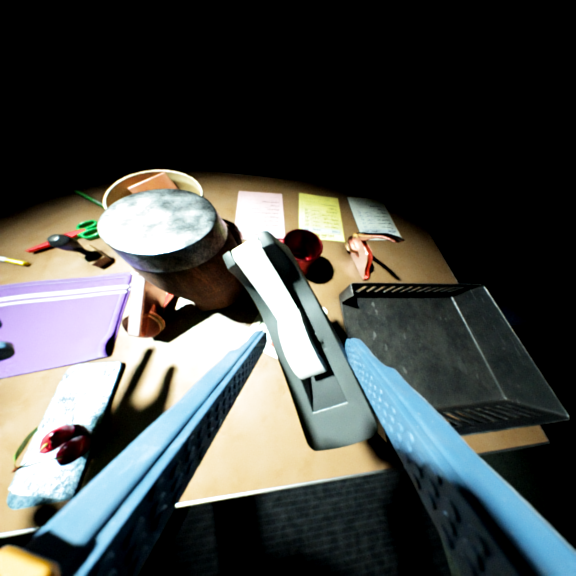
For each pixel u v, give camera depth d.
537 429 0.255
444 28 0.971
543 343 0.901
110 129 1.383
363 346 0.090
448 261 0.624
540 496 0.781
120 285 0.268
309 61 1.080
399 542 0.654
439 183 1.481
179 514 0.387
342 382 0.090
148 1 0.871
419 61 1.030
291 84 1.175
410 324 0.306
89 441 0.176
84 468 0.175
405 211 0.478
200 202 0.152
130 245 0.115
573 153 0.812
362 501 0.693
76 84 1.139
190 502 0.176
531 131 0.946
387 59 1.069
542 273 0.417
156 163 1.538
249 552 0.595
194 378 0.227
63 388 0.198
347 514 0.670
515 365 0.255
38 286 0.251
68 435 0.173
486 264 0.520
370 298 0.320
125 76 1.113
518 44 0.999
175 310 0.265
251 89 1.192
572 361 0.813
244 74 1.123
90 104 1.236
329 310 0.301
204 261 0.144
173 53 1.031
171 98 1.221
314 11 0.907
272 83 1.127
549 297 0.406
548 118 0.887
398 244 0.409
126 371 0.220
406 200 0.506
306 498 0.676
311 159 1.675
